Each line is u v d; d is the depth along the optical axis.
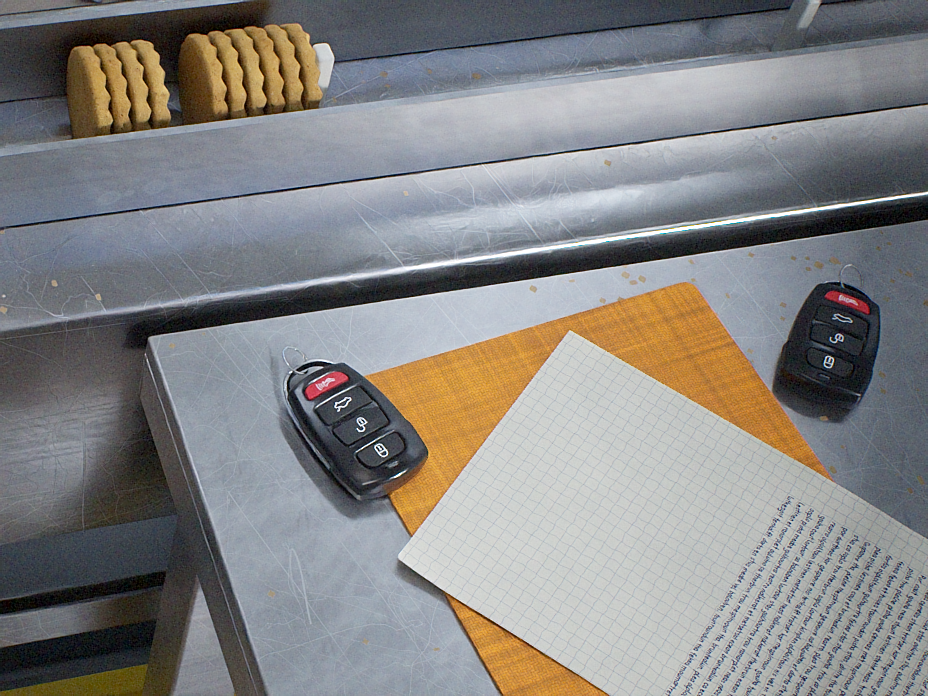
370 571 0.845
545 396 0.904
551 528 0.864
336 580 0.841
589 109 0.971
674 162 0.996
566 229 0.964
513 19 1.019
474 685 0.820
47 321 0.901
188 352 0.899
